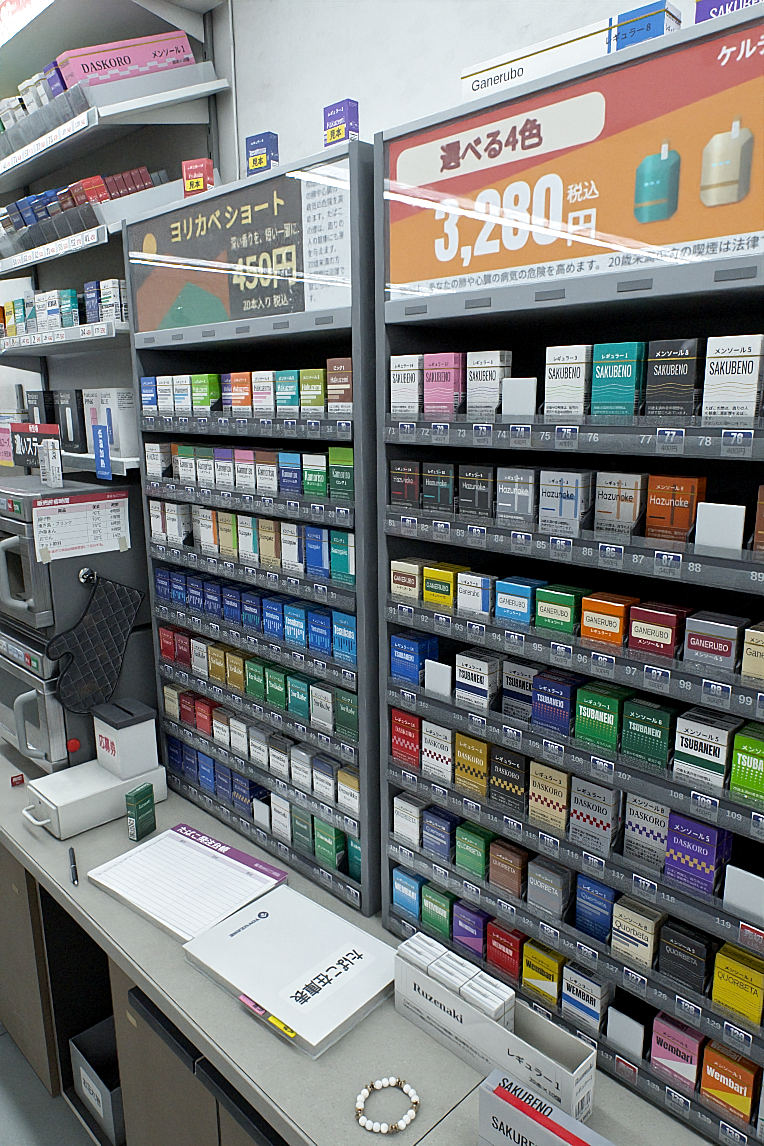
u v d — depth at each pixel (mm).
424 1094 1012
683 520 870
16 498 1640
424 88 1355
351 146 1094
